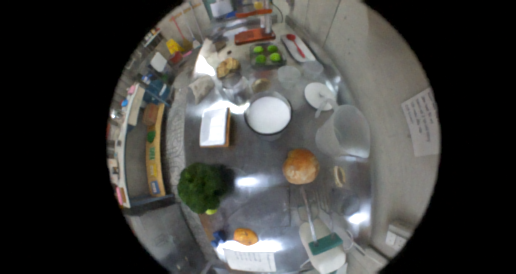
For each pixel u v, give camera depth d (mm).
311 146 340
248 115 230
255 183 323
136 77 638
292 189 319
